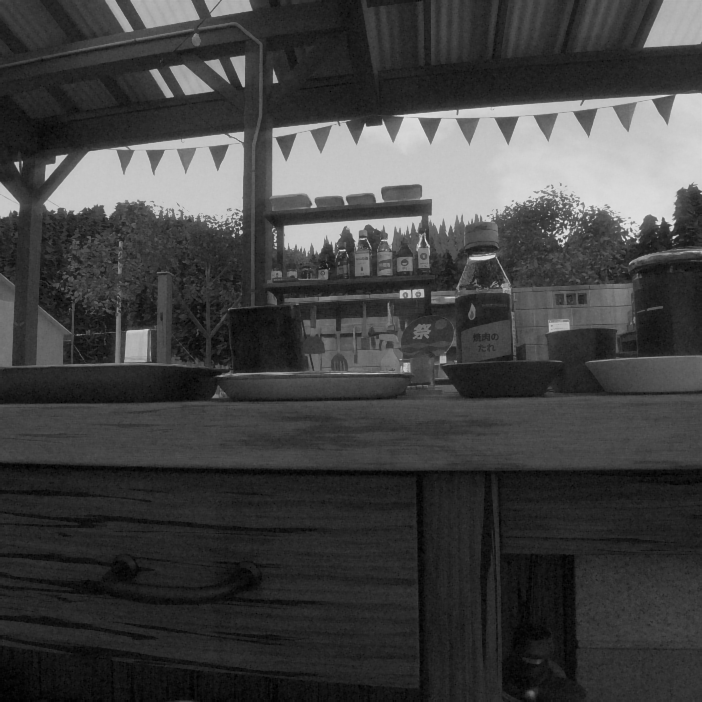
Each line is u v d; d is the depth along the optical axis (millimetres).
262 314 488
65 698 607
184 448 329
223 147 3382
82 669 606
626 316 5015
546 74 3009
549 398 297
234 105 2504
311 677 319
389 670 312
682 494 301
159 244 16477
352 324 5443
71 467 368
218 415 327
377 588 317
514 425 297
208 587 299
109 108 3488
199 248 18747
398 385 373
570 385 474
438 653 308
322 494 327
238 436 324
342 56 3232
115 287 15804
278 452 319
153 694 588
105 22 2994
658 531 302
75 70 2663
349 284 2075
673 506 301
